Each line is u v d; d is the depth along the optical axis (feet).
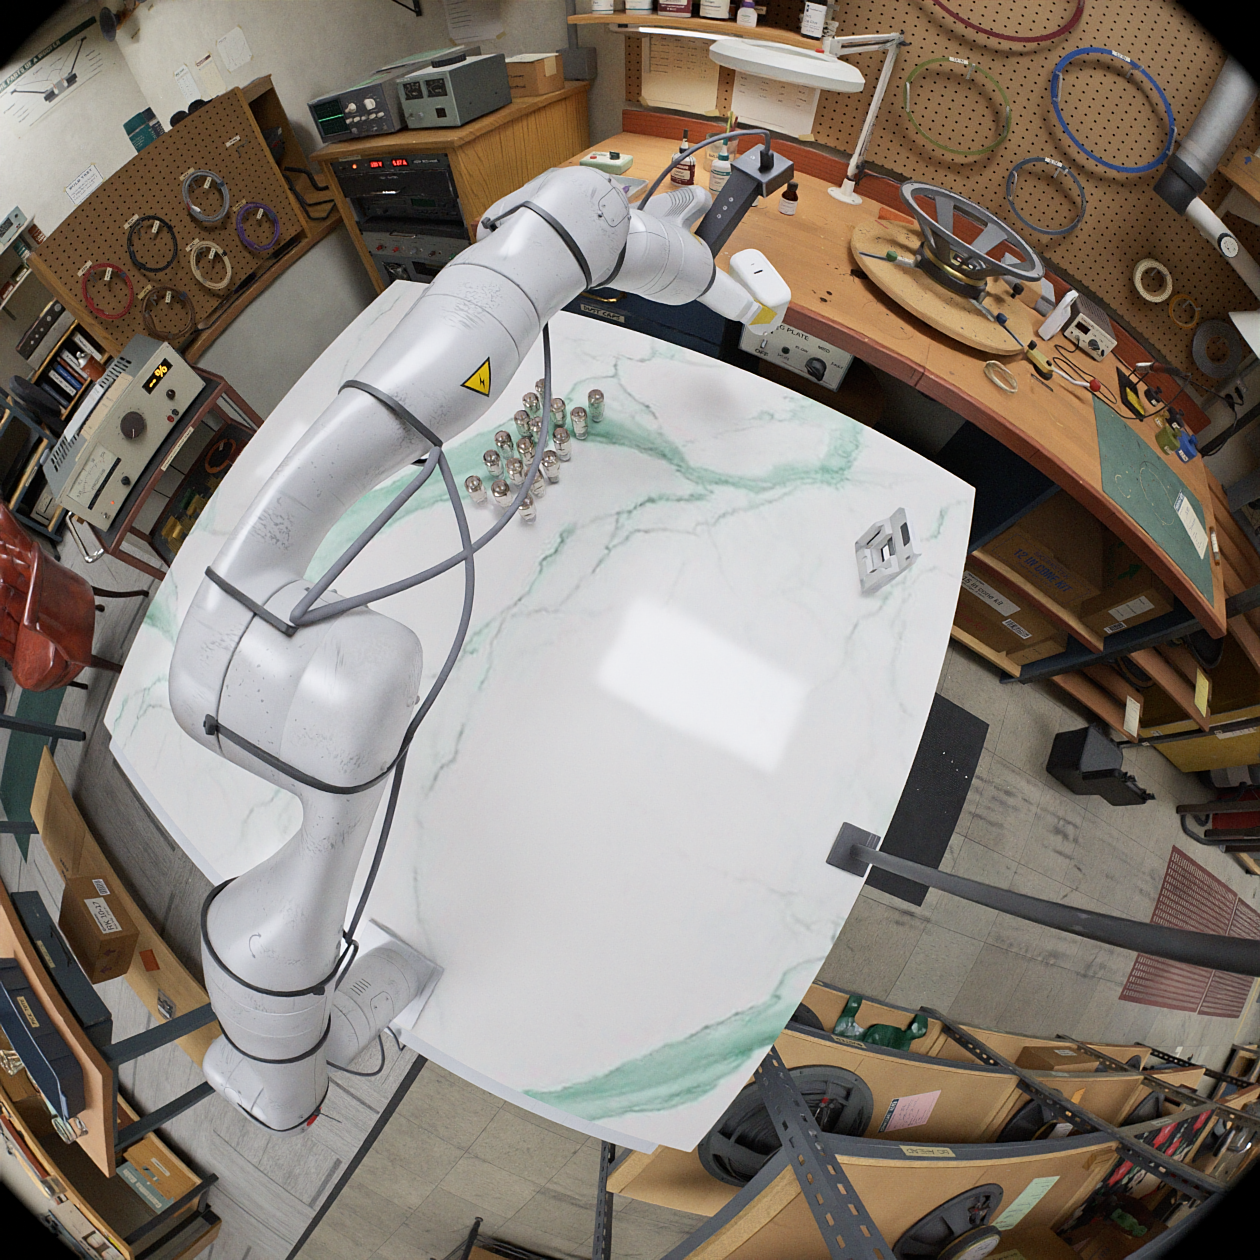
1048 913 0.671
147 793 1.858
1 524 2.338
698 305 2.581
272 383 4.311
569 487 2.285
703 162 2.760
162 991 2.857
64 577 3.318
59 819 3.320
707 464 2.312
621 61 2.343
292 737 0.483
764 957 1.681
